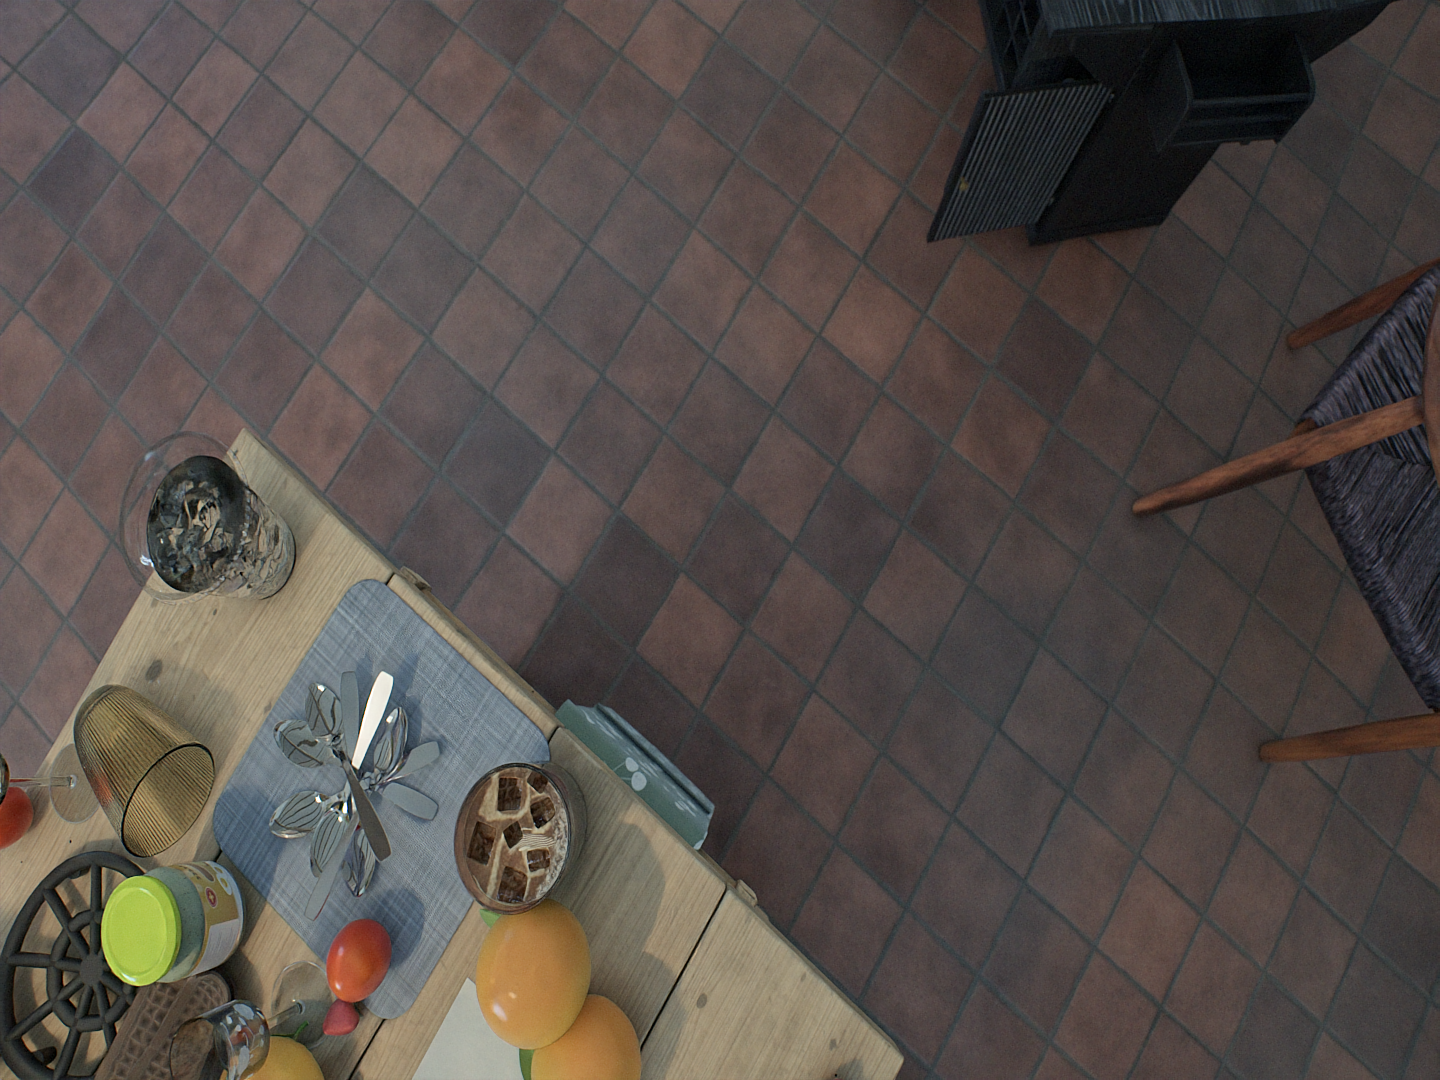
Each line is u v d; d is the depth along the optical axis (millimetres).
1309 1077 1495
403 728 668
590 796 677
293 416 1653
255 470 713
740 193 1745
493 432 1656
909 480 1658
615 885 667
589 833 673
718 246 1726
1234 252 1749
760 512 1642
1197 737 1591
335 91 1765
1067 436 1678
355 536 707
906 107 1782
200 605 694
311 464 1639
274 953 654
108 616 1586
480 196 1732
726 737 1574
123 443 1639
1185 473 1671
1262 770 1584
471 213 1726
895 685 1595
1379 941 1536
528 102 1767
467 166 1742
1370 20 1212
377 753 670
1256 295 1735
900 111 1781
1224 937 1535
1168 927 1537
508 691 689
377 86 1768
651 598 1612
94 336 1673
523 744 680
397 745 668
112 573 1599
